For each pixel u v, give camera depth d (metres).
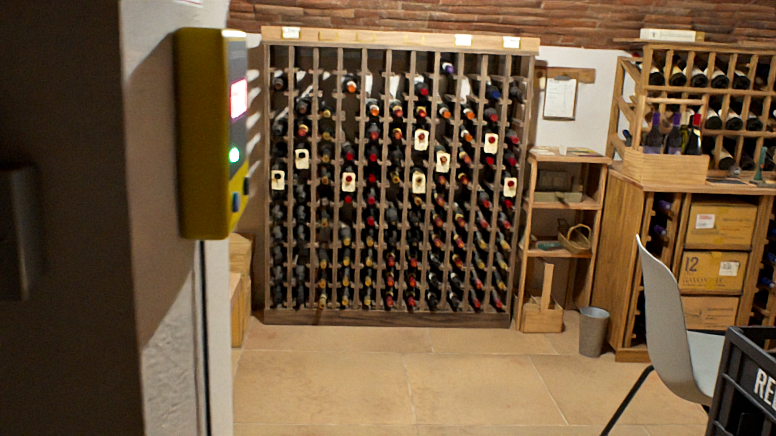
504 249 3.565
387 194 3.450
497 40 2.991
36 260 0.393
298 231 3.261
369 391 2.729
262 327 3.285
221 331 0.739
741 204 2.925
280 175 3.080
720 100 3.408
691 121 3.109
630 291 3.015
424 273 3.290
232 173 0.539
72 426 0.441
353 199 3.224
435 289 3.413
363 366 2.938
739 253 2.966
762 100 3.355
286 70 2.997
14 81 0.380
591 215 3.411
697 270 2.973
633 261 2.938
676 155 2.845
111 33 0.376
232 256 3.126
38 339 0.423
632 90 3.370
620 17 3.091
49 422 0.440
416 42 2.975
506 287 3.340
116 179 0.398
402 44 2.974
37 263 0.395
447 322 3.361
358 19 3.111
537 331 3.347
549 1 2.987
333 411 2.570
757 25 3.133
